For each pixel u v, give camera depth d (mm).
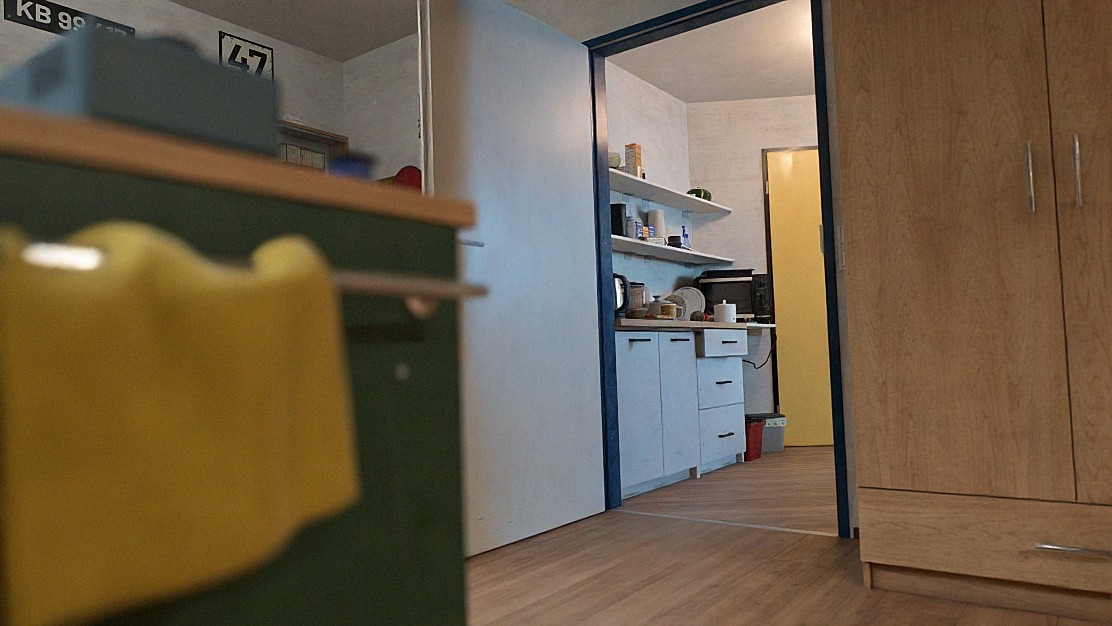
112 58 438
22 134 389
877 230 2027
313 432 434
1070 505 1758
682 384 3822
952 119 1924
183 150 457
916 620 1802
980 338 1876
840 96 2093
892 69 2013
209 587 458
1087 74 1757
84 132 413
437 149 2485
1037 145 1813
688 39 4185
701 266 5195
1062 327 1775
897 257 1996
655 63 4515
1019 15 1841
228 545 370
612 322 3310
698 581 2166
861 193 2054
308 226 529
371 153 4175
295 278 418
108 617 412
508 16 2828
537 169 2917
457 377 640
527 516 2746
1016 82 1842
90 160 415
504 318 2707
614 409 3281
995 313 1857
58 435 320
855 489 2596
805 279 5097
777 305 5107
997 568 1843
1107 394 1721
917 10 1980
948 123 1930
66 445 324
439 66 2516
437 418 618
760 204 5176
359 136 4241
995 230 1861
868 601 1948
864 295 2043
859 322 2050
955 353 1908
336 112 4290
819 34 2697
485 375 2609
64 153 404
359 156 584
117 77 440
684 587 2115
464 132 2595
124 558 344
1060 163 1784
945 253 1927
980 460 1870
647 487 3600
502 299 2705
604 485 3202
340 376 457
